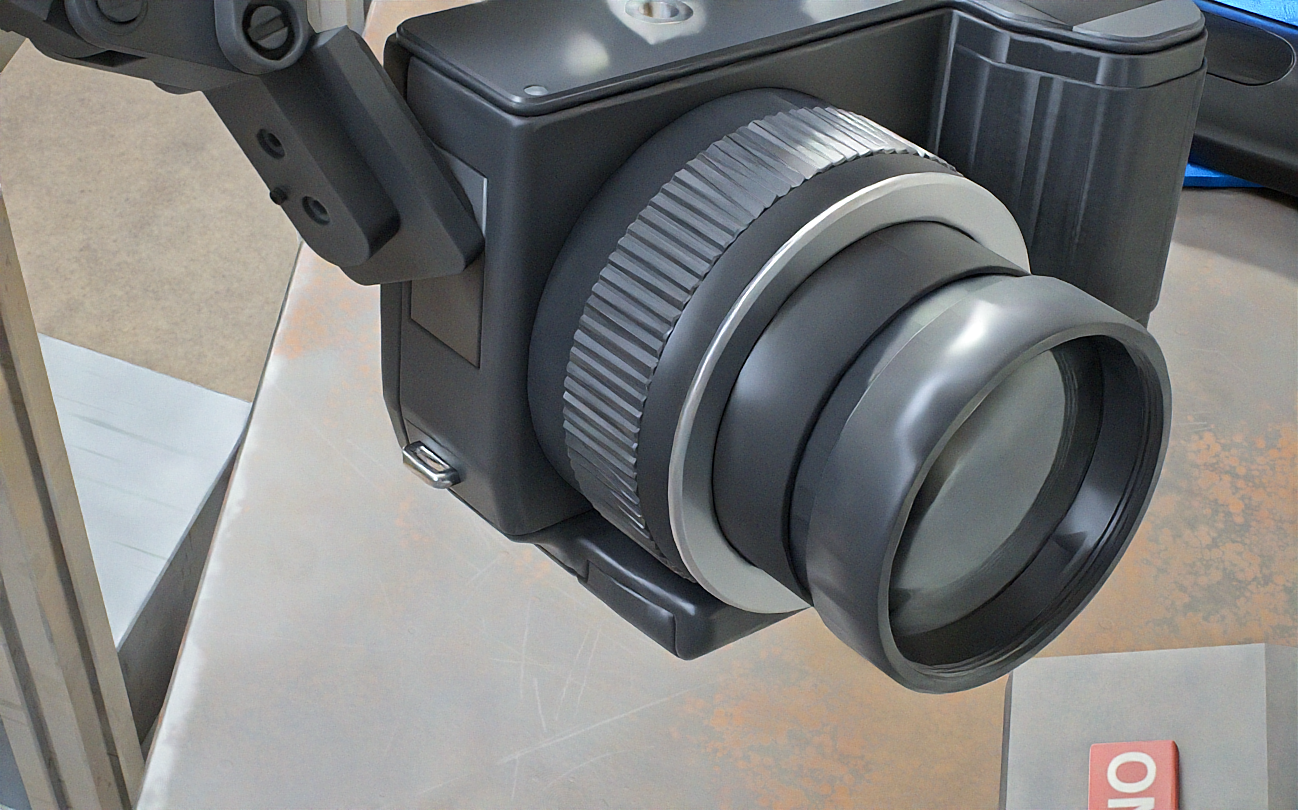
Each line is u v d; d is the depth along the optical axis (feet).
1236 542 1.906
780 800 1.752
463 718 1.781
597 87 1.159
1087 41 1.259
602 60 1.179
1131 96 1.264
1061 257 1.315
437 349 1.244
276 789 1.739
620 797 1.748
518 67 1.165
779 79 1.231
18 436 2.968
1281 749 1.645
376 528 1.878
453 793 1.744
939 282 1.114
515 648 1.819
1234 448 1.962
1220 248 2.091
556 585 1.854
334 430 1.933
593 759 1.765
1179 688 1.696
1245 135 2.096
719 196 1.145
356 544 1.869
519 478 1.240
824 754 1.776
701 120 1.189
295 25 1.129
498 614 1.836
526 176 1.149
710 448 1.136
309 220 1.189
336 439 1.928
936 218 1.170
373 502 1.893
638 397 1.138
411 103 1.197
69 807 3.734
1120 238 1.310
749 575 1.201
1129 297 1.340
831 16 1.248
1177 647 1.845
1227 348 2.024
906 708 1.803
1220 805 1.630
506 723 1.780
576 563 1.301
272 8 1.119
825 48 1.243
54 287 5.627
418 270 1.204
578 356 1.167
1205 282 2.067
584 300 1.167
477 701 1.790
